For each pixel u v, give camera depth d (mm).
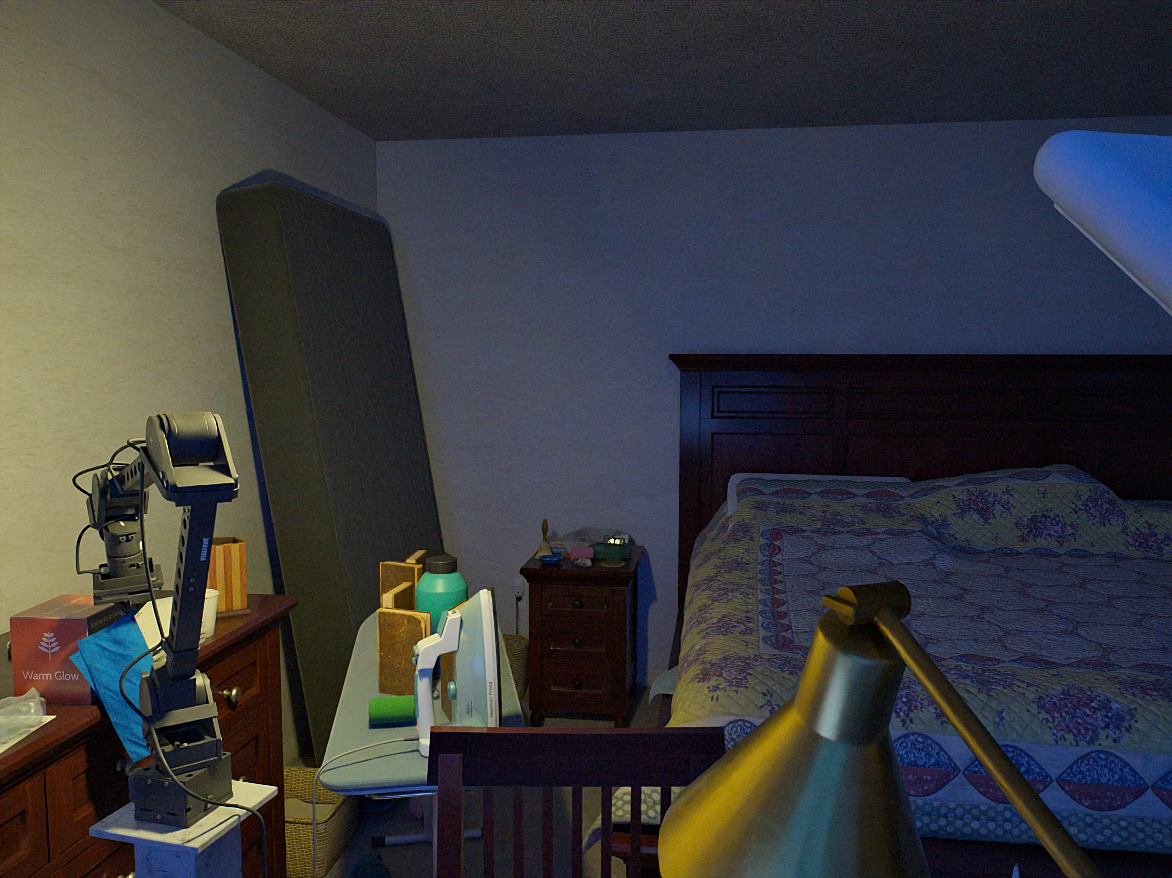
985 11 2544
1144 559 3059
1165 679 1916
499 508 4154
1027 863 1709
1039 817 351
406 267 4116
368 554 3056
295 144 3321
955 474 3716
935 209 3776
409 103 3473
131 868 1730
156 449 1163
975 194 3749
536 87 3265
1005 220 3741
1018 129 3704
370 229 3506
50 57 2112
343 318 3132
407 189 4083
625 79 3170
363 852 2738
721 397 3809
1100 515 3176
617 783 1394
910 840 473
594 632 3586
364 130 3887
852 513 3315
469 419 4137
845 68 3045
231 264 2791
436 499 4193
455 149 4036
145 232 2468
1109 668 1991
